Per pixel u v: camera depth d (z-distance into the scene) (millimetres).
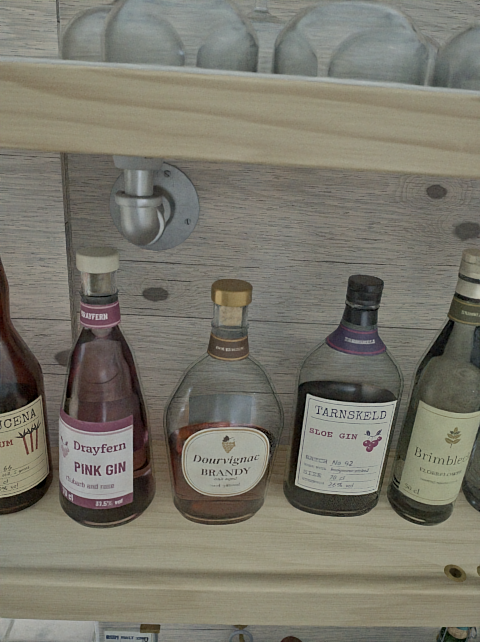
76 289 525
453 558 462
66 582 414
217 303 411
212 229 505
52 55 432
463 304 429
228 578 428
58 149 283
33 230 477
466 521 506
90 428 431
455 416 445
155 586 417
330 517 500
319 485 486
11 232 476
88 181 483
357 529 488
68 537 457
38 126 278
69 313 511
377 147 287
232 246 512
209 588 419
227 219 501
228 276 524
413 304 541
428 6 434
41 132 279
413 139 286
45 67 267
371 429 460
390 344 559
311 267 523
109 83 270
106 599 420
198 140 283
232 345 421
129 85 271
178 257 515
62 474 462
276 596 423
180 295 530
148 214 387
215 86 272
